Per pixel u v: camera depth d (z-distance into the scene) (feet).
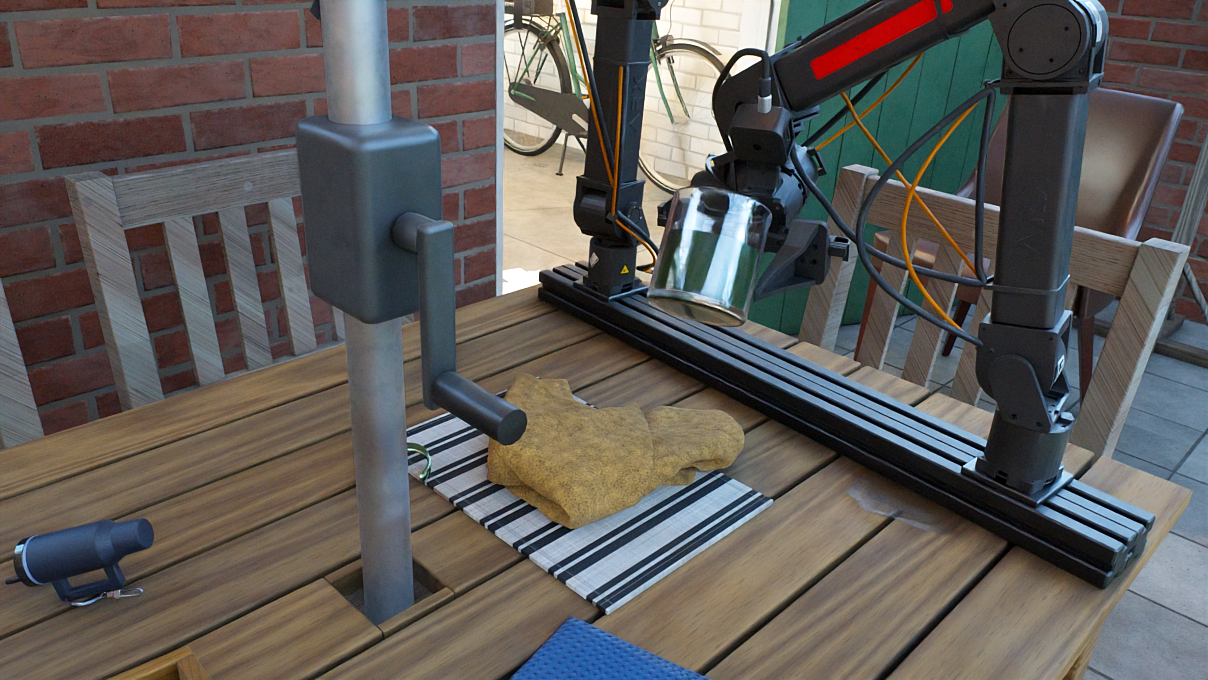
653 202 14.148
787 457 2.989
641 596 2.349
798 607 2.338
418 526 2.586
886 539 2.614
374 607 2.313
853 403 3.066
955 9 2.319
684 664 2.142
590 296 3.823
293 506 2.630
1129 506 2.585
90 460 2.796
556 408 3.128
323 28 1.745
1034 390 2.455
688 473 2.801
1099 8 2.250
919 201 2.593
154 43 4.704
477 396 1.801
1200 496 7.322
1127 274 3.805
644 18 3.470
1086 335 8.096
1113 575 2.461
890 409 3.074
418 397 3.242
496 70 6.313
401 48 5.738
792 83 2.634
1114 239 3.815
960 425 3.234
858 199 4.620
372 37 1.742
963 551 2.580
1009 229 2.409
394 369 2.053
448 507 2.659
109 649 2.107
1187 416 8.550
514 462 2.581
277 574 2.364
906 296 10.318
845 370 3.592
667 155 15.591
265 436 2.963
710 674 2.118
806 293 9.643
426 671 2.088
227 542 2.500
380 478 2.145
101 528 2.172
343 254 1.838
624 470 2.632
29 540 2.182
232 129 5.140
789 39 8.300
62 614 2.202
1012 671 2.171
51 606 2.225
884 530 2.652
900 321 10.287
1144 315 3.748
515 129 18.172
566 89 15.202
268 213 4.544
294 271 4.691
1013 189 2.373
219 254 5.323
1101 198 7.814
